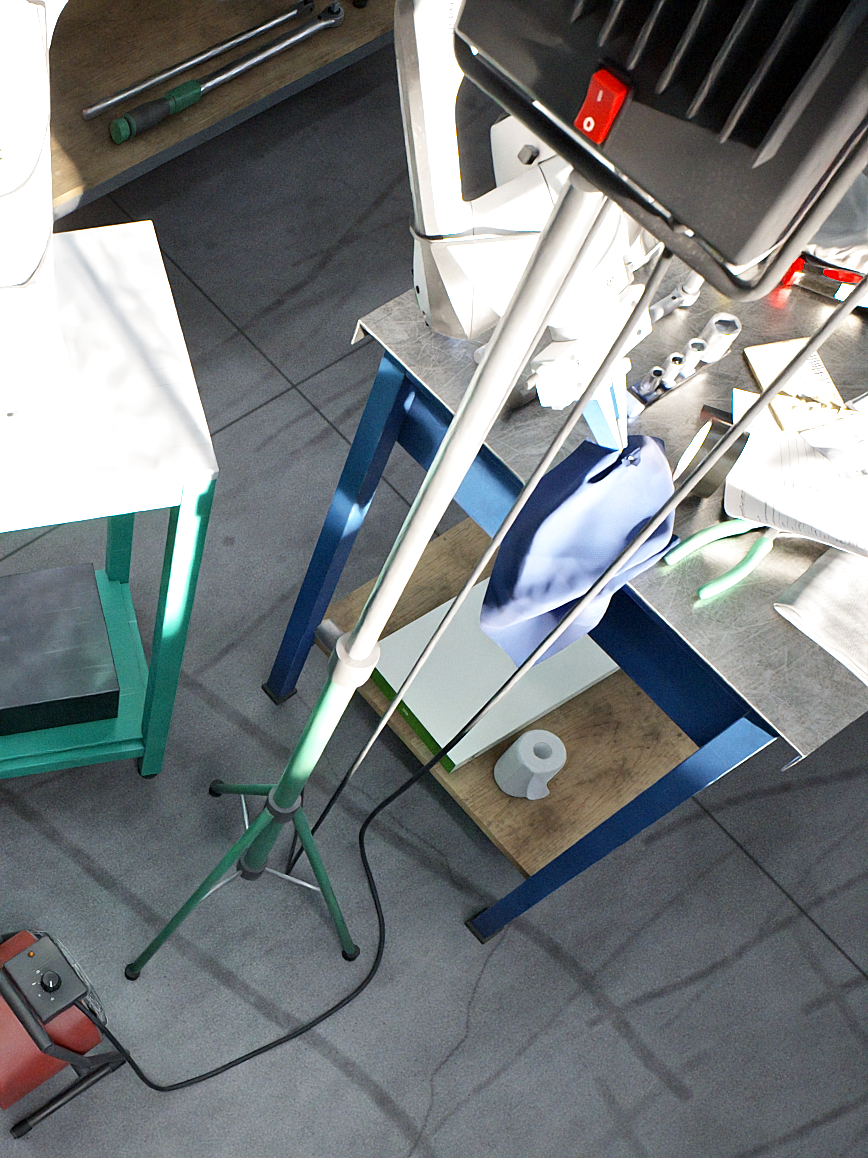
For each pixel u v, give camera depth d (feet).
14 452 3.793
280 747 6.430
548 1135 5.706
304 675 6.581
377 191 7.829
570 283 2.808
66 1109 5.768
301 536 6.898
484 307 2.820
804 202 1.596
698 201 1.661
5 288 3.388
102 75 7.024
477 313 2.834
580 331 3.120
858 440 3.707
